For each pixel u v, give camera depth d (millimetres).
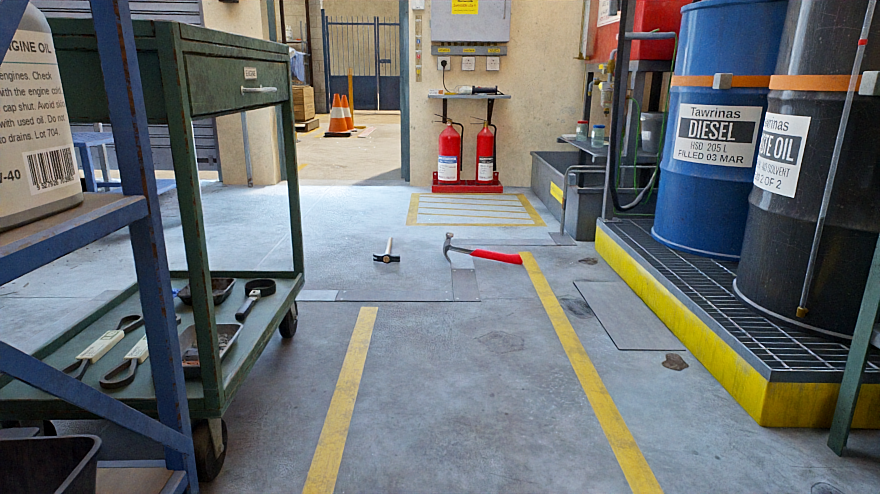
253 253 2514
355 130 7898
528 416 1328
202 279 949
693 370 1546
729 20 1829
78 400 629
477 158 3869
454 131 3807
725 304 1615
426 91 3887
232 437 1245
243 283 1641
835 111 1311
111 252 2512
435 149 4007
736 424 1310
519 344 1682
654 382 1482
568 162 3956
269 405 1364
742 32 1809
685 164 2037
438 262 2413
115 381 1092
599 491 1093
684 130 2025
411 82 3869
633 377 1505
